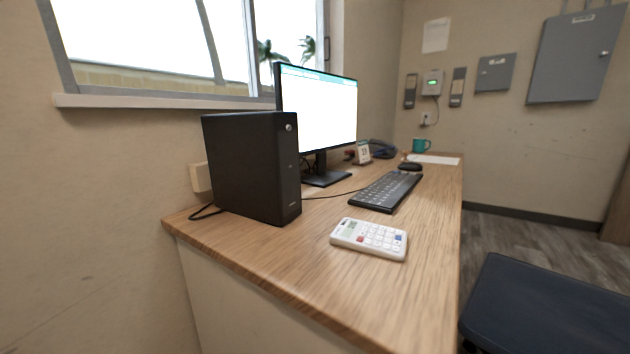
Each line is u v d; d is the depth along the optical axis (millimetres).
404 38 2203
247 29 865
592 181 1711
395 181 785
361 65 1512
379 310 289
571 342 495
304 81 697
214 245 449
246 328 483
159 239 590
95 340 506
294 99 674
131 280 549
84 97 425
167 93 637
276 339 418
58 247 437
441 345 243
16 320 406
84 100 425
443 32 2012
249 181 520
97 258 489
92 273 486
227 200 589
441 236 458
